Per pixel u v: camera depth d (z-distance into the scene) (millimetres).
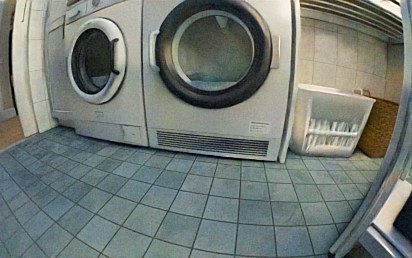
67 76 748
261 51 505
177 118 702
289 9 463
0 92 1160
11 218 244
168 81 609
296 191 494
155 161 696
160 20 582
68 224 323
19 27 590
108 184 524
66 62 721
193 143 727
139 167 645
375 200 170
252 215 417
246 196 495
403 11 79
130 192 498
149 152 771
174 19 531
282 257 277
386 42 690
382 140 572
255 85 546
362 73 856
